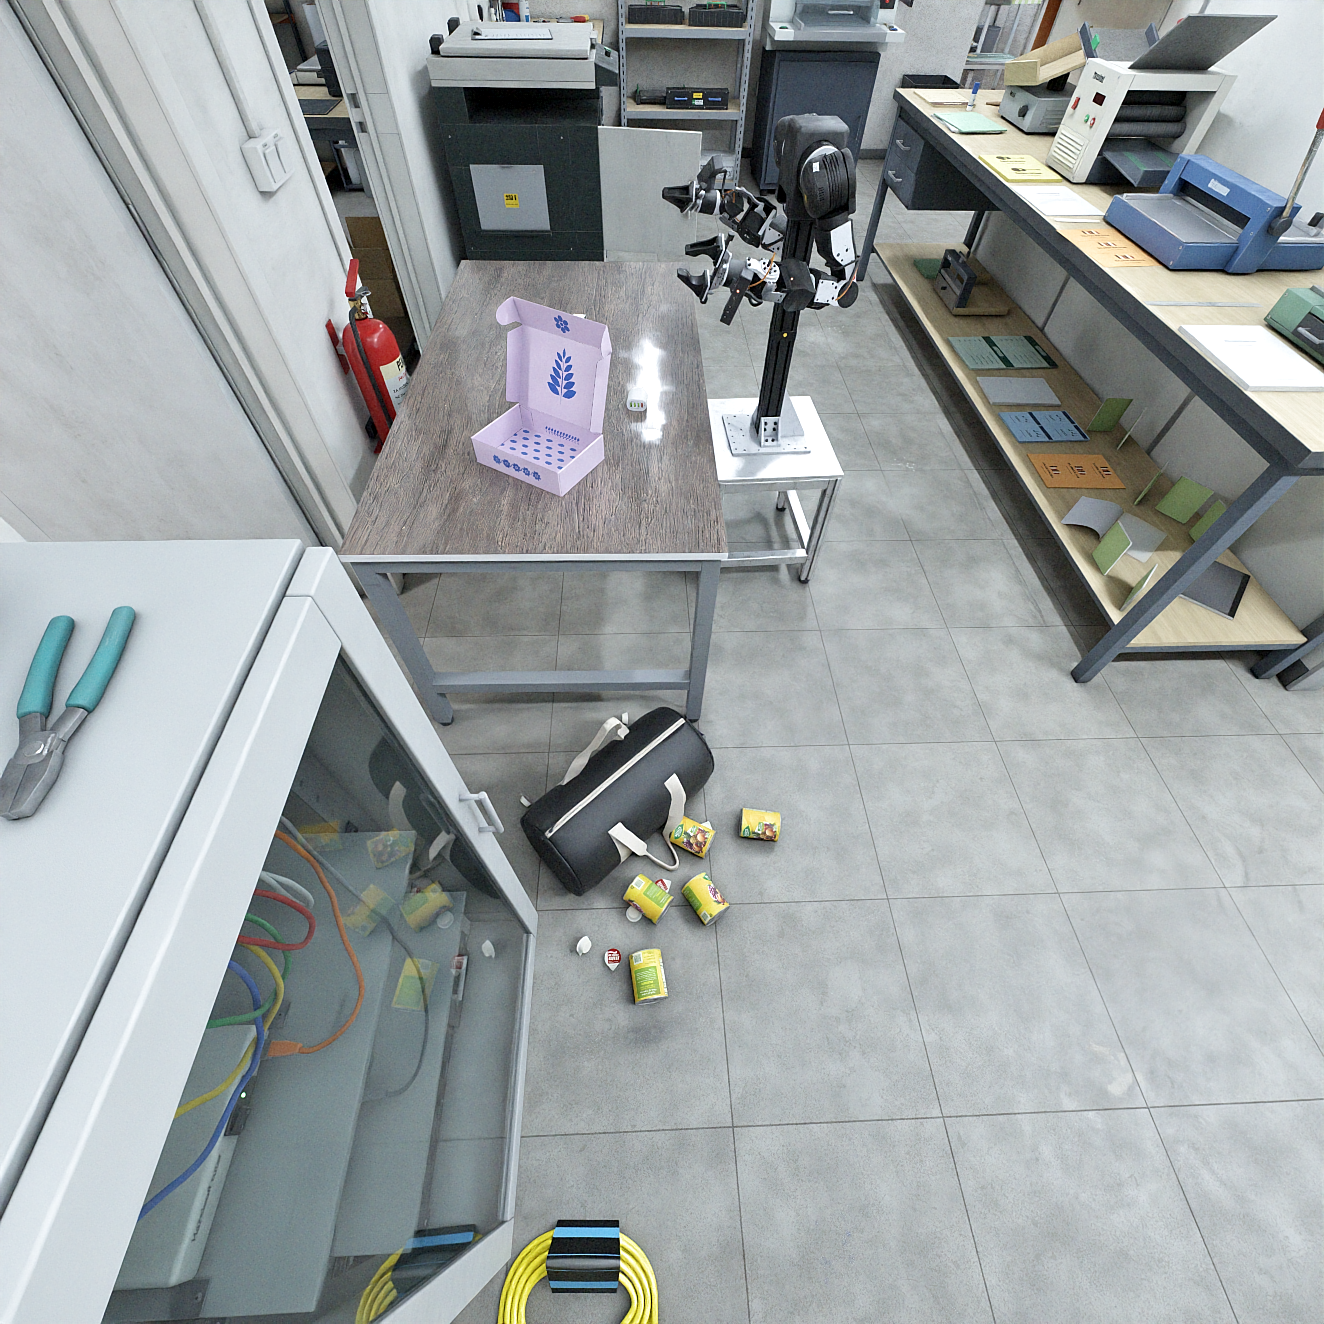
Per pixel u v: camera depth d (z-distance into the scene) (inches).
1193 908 60.85
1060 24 115.37
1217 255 68.49
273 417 62.23
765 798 67.17
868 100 168.58
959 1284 44.50
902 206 182.46
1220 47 76.83
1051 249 80.52
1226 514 57.06
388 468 56.23
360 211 172.45
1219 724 73.97
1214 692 76.83
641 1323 42.46
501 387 65.01
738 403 81.06
